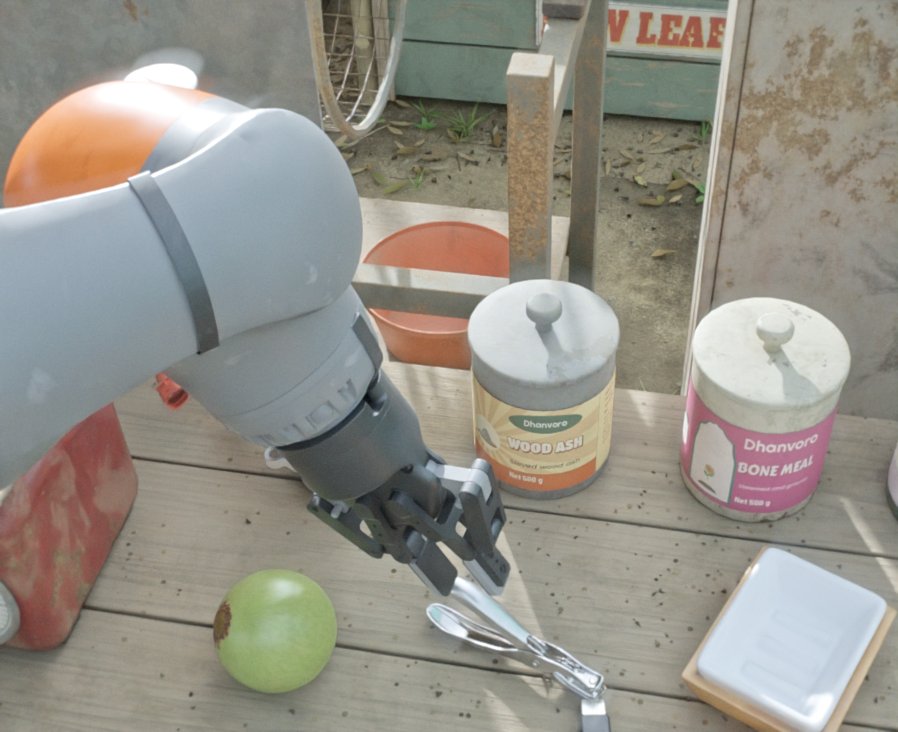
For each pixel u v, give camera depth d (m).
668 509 0.949
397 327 1.457
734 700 0.793
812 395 0.849
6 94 1.139
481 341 0.893
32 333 0.500
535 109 1.037
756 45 0.971
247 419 0.662
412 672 0.854
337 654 0.865
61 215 0.518
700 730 0.819
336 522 0.787
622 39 2.567
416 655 0.865
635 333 2.257
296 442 0.701
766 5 0.947
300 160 0.590
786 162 1.039
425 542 0.802
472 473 0.719
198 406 1.037
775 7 0.946
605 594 0.896
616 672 0.851
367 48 2.691
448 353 1.488
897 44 0.949
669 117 2.686
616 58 2.612
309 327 0.643
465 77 2.711
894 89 0.975
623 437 1.002
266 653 0.794
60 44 1.089
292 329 0.634
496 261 1.591
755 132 1.025
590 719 0.815
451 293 1.200
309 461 0.697
